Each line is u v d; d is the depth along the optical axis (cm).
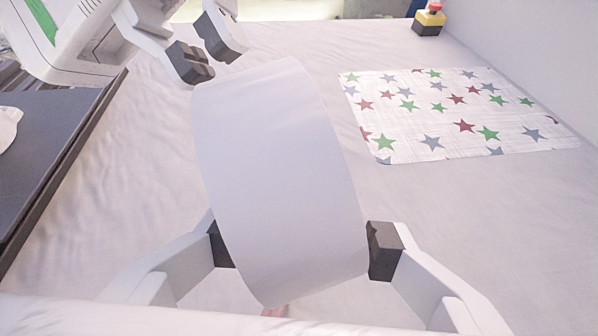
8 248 26.3
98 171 35.2
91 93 39.9
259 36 67.0
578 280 27.8
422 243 30.0
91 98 39.0
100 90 40.5
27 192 27.4
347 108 47.2
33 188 27.8
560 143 42.7
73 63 12.2
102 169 35.5
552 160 40.1
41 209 30.3
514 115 47.6
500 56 58.6
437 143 41.5
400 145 40.9
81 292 25.1
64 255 27.4
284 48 62.8
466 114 47.2
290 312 24.7
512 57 55.7
